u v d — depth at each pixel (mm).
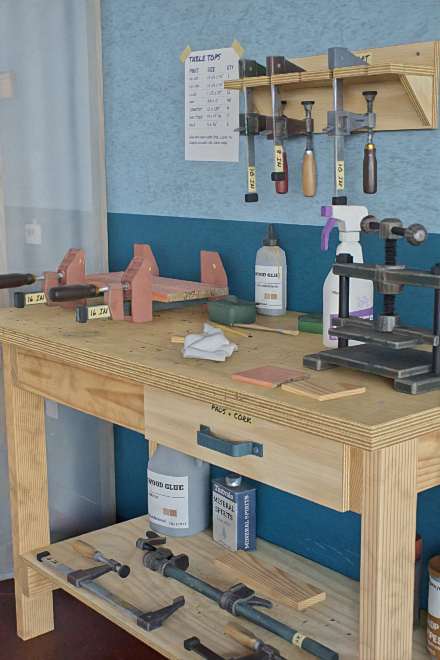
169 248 2565
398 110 1881
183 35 2404
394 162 1932
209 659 1793
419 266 1917
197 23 2356
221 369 1598
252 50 2215
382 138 1949
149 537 2392
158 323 2059
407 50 1845
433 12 1814
